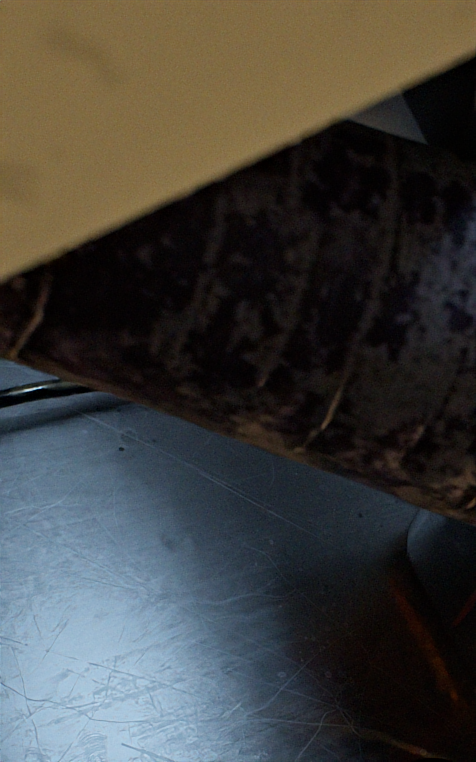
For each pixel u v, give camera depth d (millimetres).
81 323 100
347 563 409
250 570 387
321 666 382
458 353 106
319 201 101
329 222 101
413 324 104
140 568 366
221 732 352
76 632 345
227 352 103
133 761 334
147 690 347
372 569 413
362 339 104
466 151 110
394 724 385
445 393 108
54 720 328
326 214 101
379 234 103
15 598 340
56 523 359
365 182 104
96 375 107
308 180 101
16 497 357
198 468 397
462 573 384
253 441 116
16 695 326
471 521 128
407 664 400
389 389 107
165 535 377
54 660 337
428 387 107
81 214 50
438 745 390
